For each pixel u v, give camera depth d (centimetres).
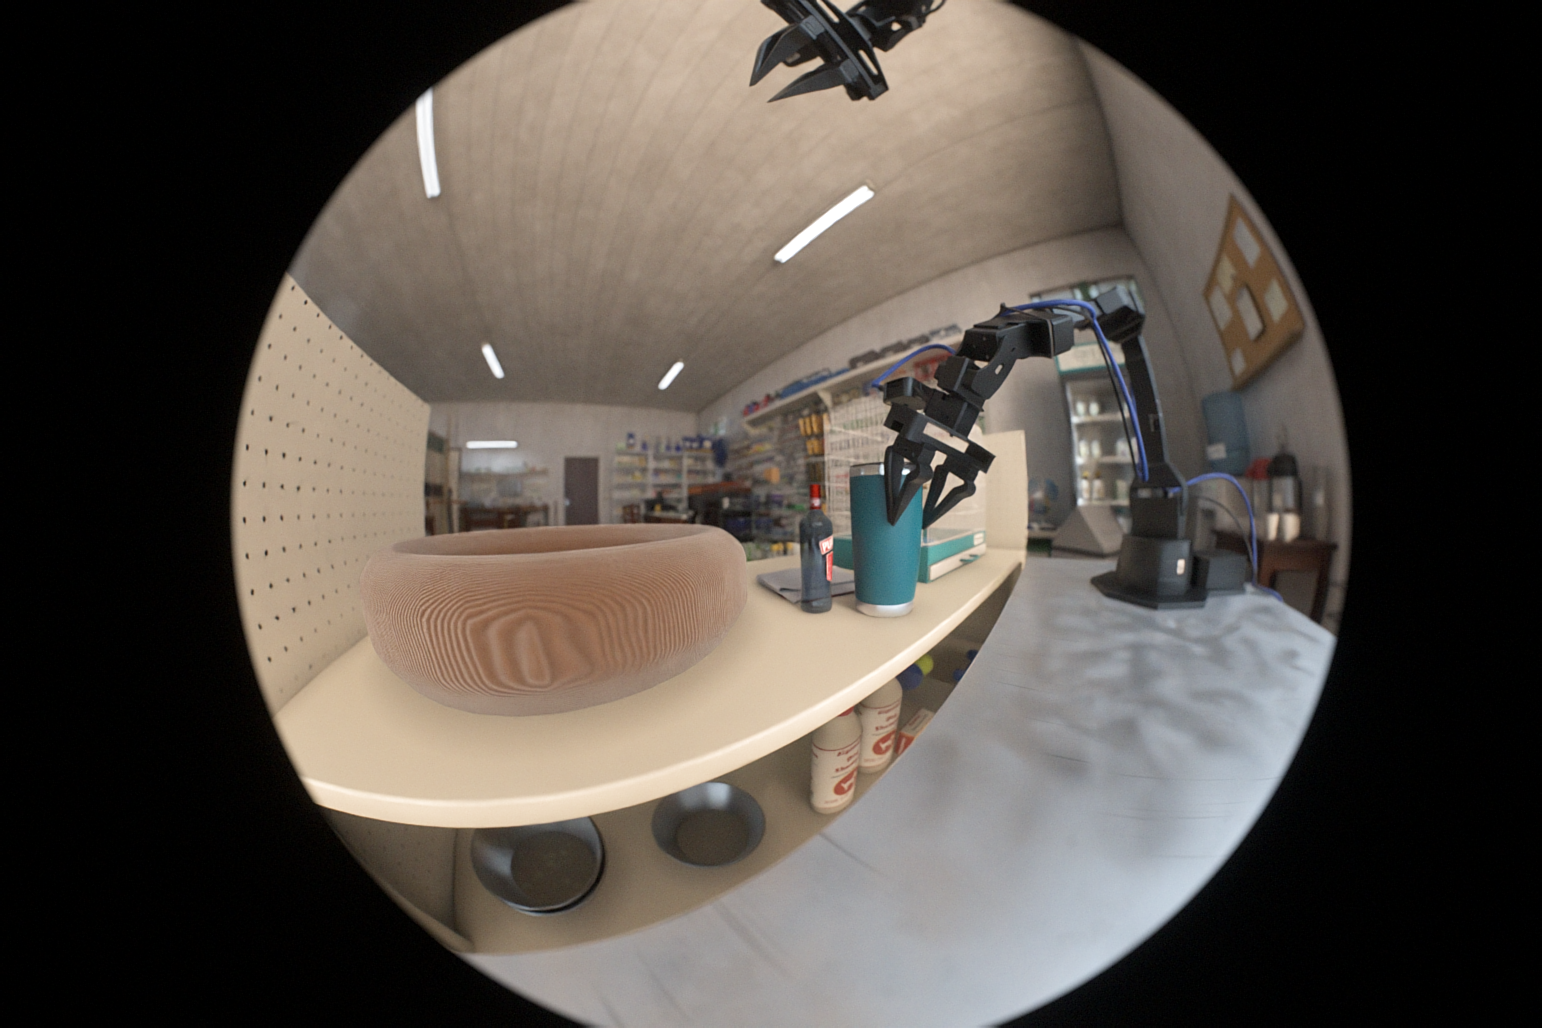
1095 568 39.5
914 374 285.6
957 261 212.7
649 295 272.9
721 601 23.2
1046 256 149.4
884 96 57.5
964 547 55.1
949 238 183.5
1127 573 25.2
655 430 703.9
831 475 390.8
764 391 511.5
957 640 77.0
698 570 21.3
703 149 102.5
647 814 24.6
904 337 290.8
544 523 496.5
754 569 59.7
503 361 316.5
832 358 379.9
